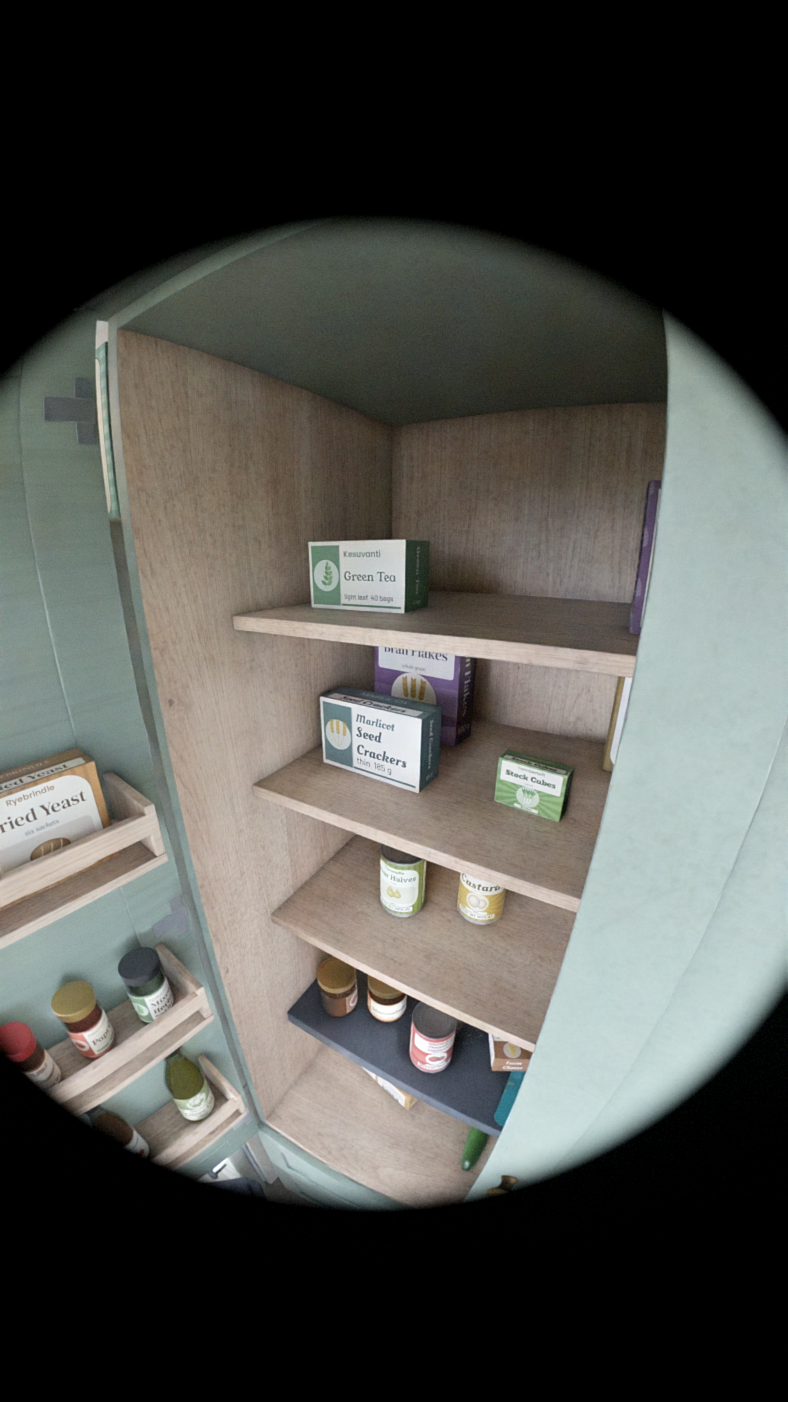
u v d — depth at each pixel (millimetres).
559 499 650
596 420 586
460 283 299
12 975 383
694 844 209
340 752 649
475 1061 703
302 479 587
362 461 695
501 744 732
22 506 323
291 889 745
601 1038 275
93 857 341
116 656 416
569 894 407
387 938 657
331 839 829
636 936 241
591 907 251
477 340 405
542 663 354
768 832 194
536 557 696
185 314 331
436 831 508
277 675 619
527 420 635
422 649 407
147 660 454
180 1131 535
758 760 182
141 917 495
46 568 349
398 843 501
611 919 246
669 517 174
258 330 378
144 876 489
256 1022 721
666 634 189
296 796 583
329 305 338
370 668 838
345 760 649
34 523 332
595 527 636
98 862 376
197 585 480
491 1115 613
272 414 517
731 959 220
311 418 576
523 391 550
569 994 279
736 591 169
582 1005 276
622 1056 270
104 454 510
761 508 154
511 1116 354
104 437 500
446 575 786
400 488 779
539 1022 518
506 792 553
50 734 384
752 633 170
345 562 542
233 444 479
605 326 345
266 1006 740
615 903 242
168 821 595
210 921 589
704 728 192
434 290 313
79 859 332
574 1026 285
